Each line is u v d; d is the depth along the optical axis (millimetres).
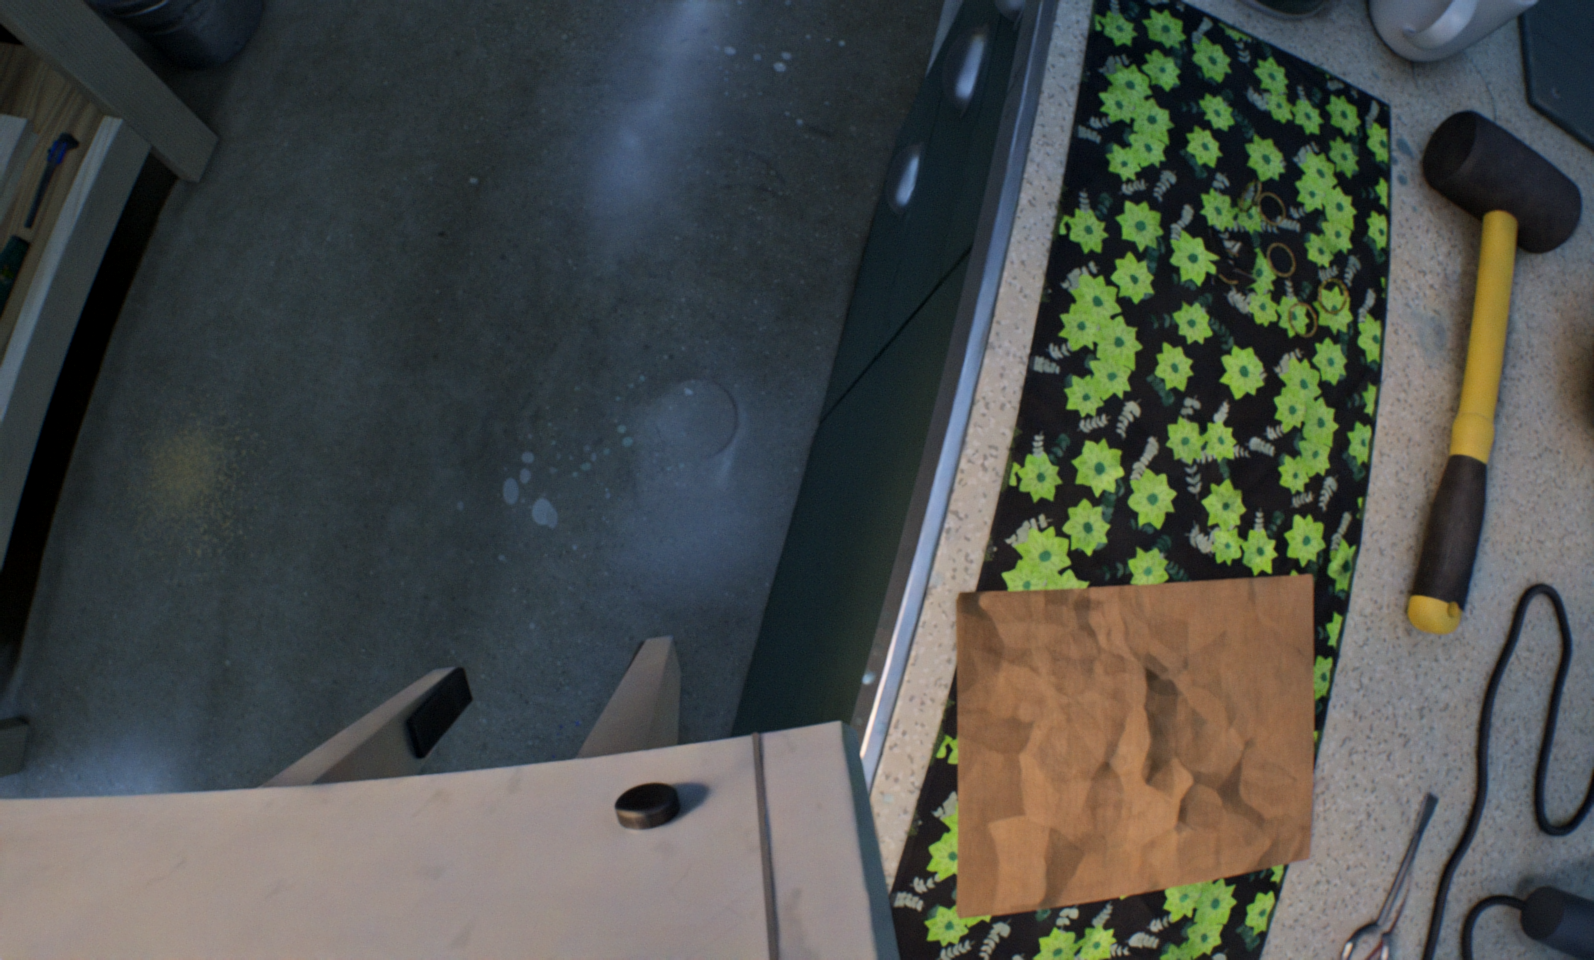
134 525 1176
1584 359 449
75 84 917
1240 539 401
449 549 1230
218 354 1222
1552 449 436
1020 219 409
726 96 1357
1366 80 451
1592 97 472
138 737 1138
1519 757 409
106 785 1121
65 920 63
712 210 1331
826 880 61
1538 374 441
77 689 1133
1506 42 477
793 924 57
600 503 1261
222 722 1159
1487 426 397
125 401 1195
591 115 1330
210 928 62
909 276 762
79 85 918
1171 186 420
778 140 1357
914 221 827
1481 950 393
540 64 1332
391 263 1268
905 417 600
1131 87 425
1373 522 413
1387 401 423
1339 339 422
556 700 1221
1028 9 453
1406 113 452
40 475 1164
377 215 1275
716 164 1341
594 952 56
